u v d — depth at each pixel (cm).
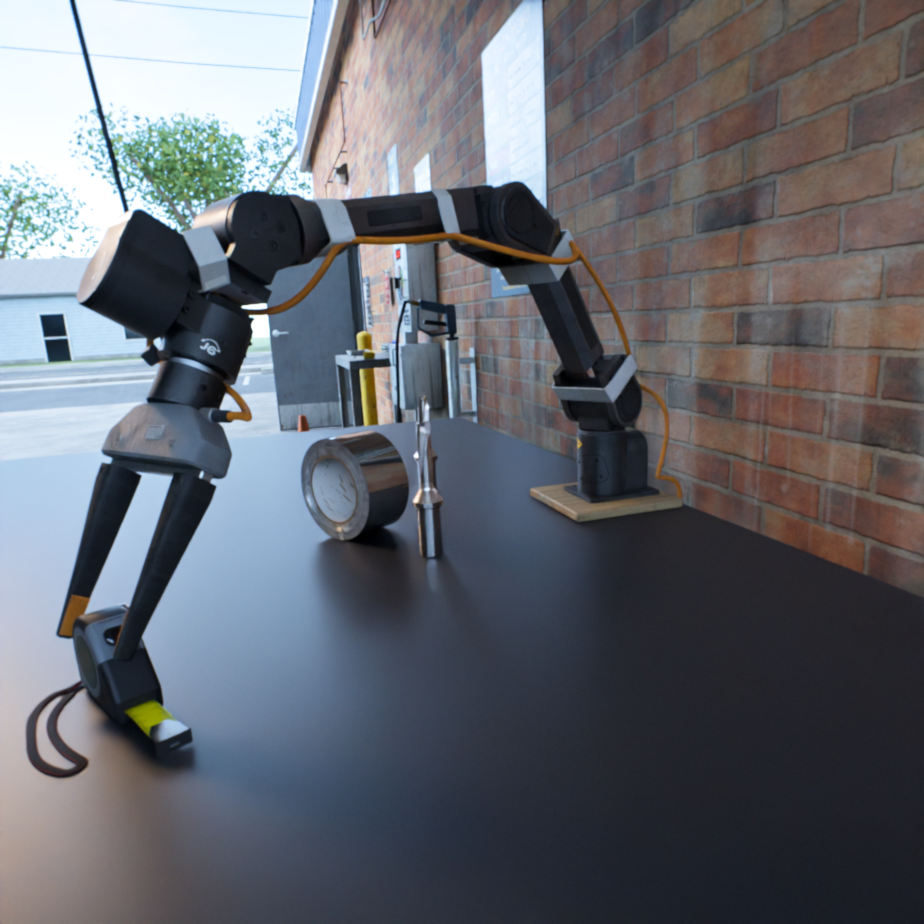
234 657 53.9
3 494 115.9
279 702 47.1
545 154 219.5
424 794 37.2
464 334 331.7
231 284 52.2
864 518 114.9
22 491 117.4
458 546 77.4
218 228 51.3
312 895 31.0
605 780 37.6
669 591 62.1
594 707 44.5
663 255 162.9
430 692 47.3
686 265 154.6
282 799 37.4
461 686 47.9
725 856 32.0
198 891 31.5
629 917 29.0
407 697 46.9
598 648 52.3
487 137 269.2
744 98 131.2
